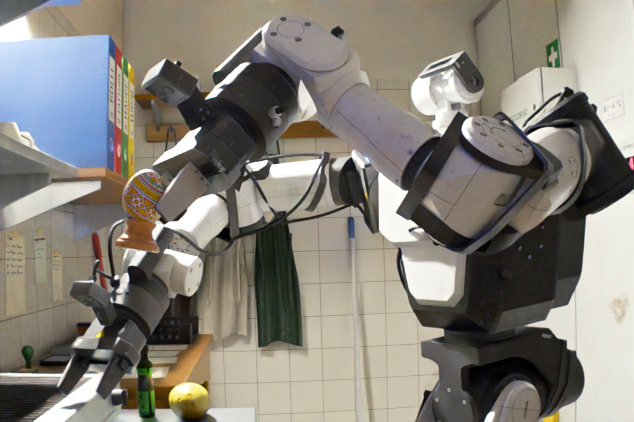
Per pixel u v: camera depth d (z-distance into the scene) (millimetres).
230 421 1203
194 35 3172
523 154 652
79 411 938
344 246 3157
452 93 1037
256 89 717
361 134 715
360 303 3146
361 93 727
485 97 3147
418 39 3235
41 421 856
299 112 818
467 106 3229
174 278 1076
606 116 1985
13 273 1663
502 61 2890
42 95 1521
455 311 998
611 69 1936
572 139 785
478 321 981
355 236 3162
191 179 668
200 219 1201
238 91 712
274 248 3098
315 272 3142
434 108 1085
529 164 664
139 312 1006
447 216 686
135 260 1035
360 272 3154
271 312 3070
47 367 1667
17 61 1521
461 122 695
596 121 862
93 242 2520
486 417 999
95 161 1520
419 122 700
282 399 3101
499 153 645
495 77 2993
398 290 3160
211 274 3037
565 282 1056
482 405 1008
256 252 3092
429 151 678
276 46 742
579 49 2143
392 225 1082
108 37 1538
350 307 3143
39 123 1517
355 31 3219
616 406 1934
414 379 3142
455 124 691
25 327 1736
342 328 3135
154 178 657
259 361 3104
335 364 3124
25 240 1769
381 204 1102
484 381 1023
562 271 1049
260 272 3068
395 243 1082
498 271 959
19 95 1518
